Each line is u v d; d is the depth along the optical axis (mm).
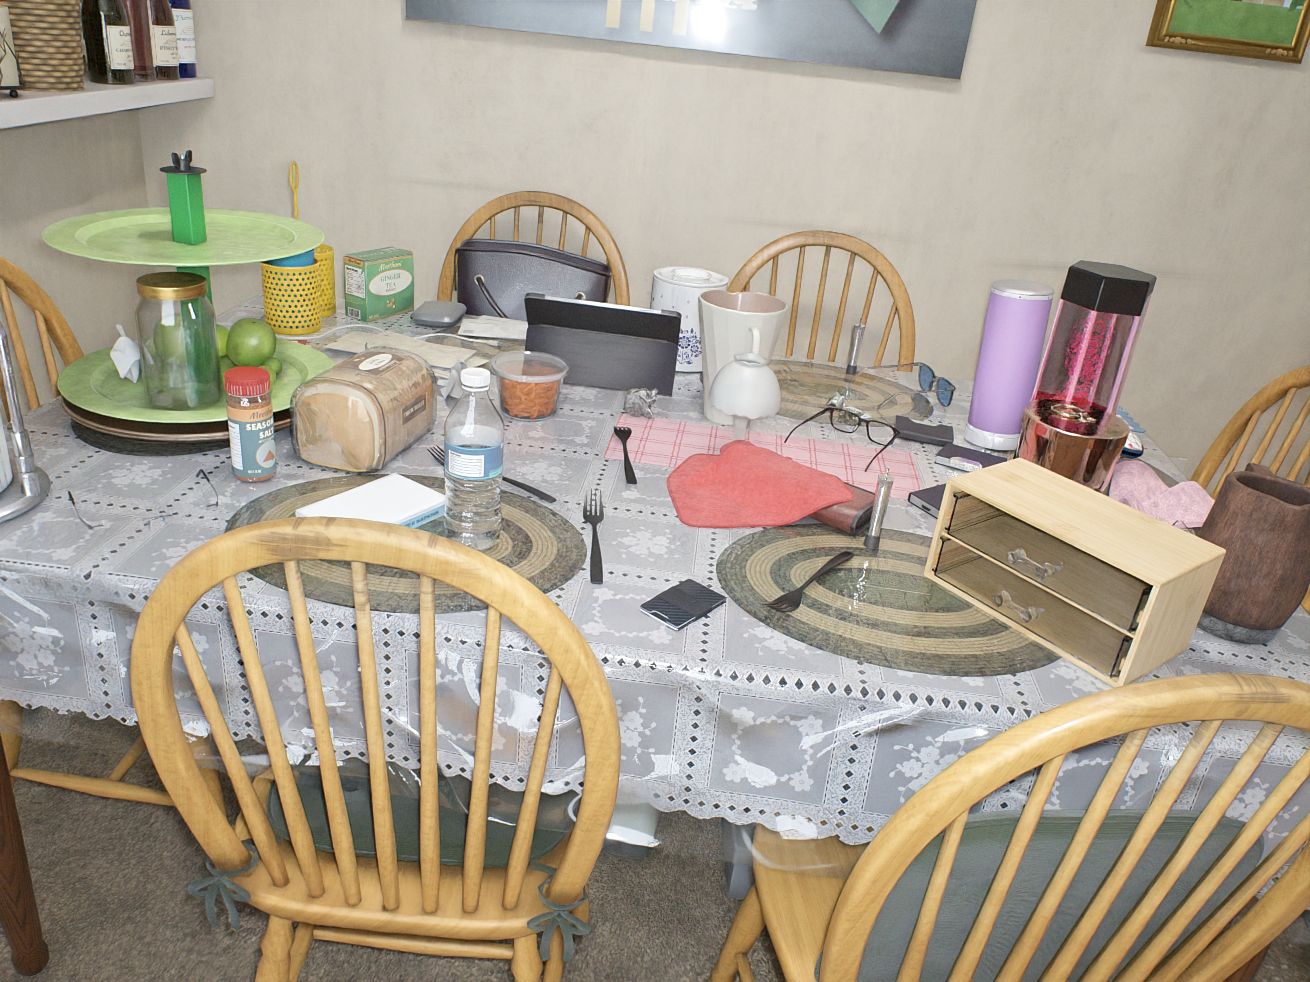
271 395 1376
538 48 2157
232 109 2239
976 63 2131
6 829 1273
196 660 861
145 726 908
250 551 771
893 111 2181
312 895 1040
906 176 2240
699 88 2179
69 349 1593
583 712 866
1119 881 808
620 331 1618
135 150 2260
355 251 2370
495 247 2180
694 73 2166
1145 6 2067
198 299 1334
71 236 1243
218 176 2306
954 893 835
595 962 1522
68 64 1720
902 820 748
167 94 2022
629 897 1643
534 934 1114
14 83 1584
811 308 2383
